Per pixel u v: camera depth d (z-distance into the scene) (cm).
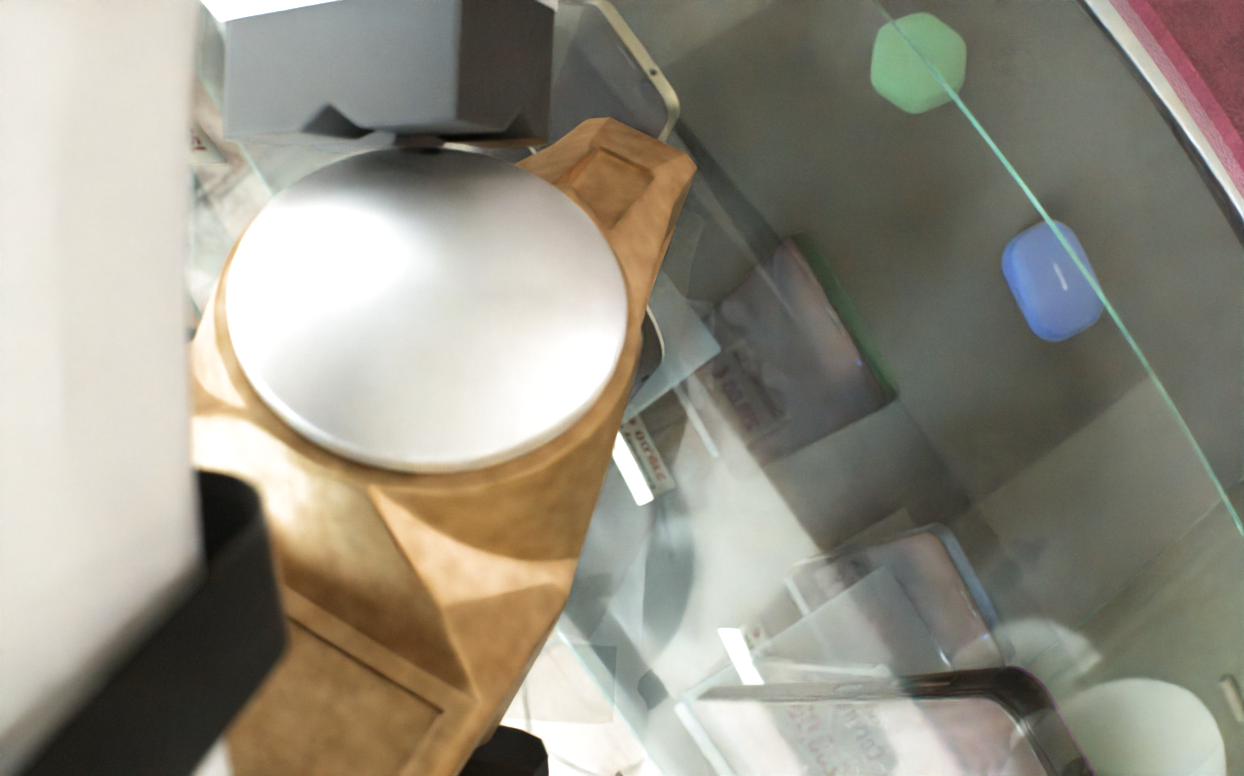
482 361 5.6
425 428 5.4
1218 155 9.2
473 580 5.7
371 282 5.6
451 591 5.6
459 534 5.7
